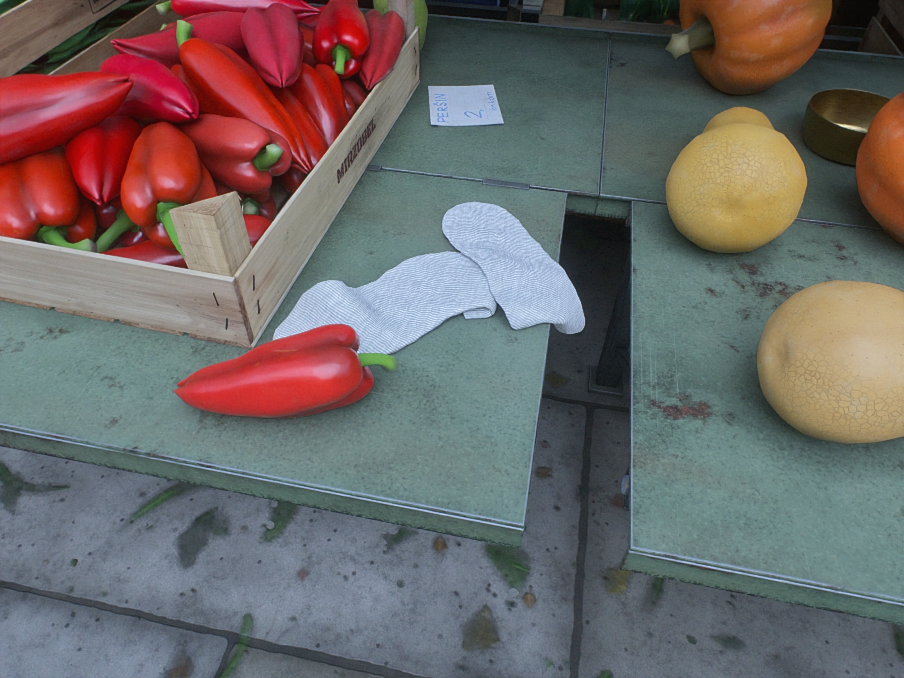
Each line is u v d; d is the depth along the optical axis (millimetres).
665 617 724
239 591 738
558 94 830
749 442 450
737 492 422
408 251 595
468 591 742
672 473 432
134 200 458
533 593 741
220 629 708
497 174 692
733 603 736
